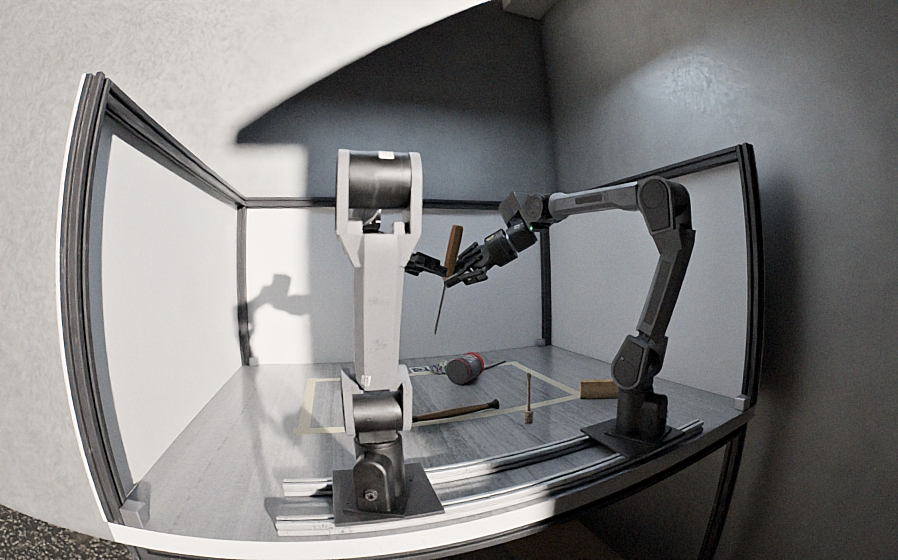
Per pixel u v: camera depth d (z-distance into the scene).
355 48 1.371
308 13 1.314
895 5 0.291
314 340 1.219
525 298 1.473
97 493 0.254
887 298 0.404
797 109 0.598
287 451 0.571
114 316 0.394
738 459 0.604
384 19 1.417
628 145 1.180
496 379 1.044
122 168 0.419
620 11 1.137
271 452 0.558
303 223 1.236
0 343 0.757
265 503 0.403
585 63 1.368
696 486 0.814
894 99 0.359
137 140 0.457
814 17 0.496
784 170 0.652
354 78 1.364
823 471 0.466
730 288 0.714
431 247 1.370
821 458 0.482
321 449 0.595
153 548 0.268
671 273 0.516
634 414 0.546
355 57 1.369
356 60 1.370
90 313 0.333
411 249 0.357
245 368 1.079
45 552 0.531
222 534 0.314
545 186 1.599
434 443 0.642
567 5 1.440
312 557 0.336
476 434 0.679
